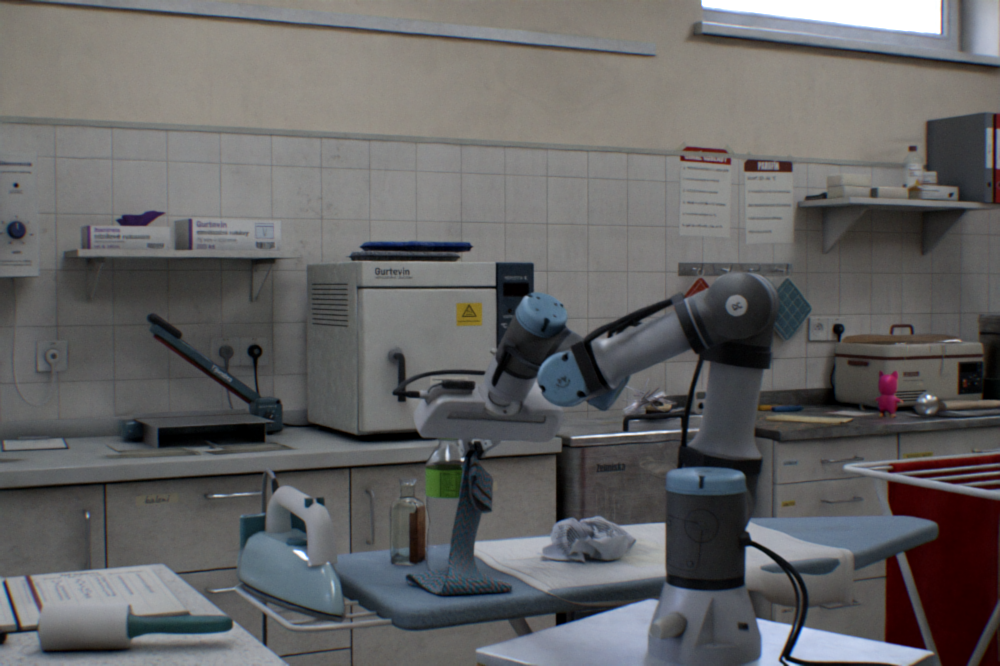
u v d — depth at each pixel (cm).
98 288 360.8
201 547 315.9
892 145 487.4
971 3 522.6
